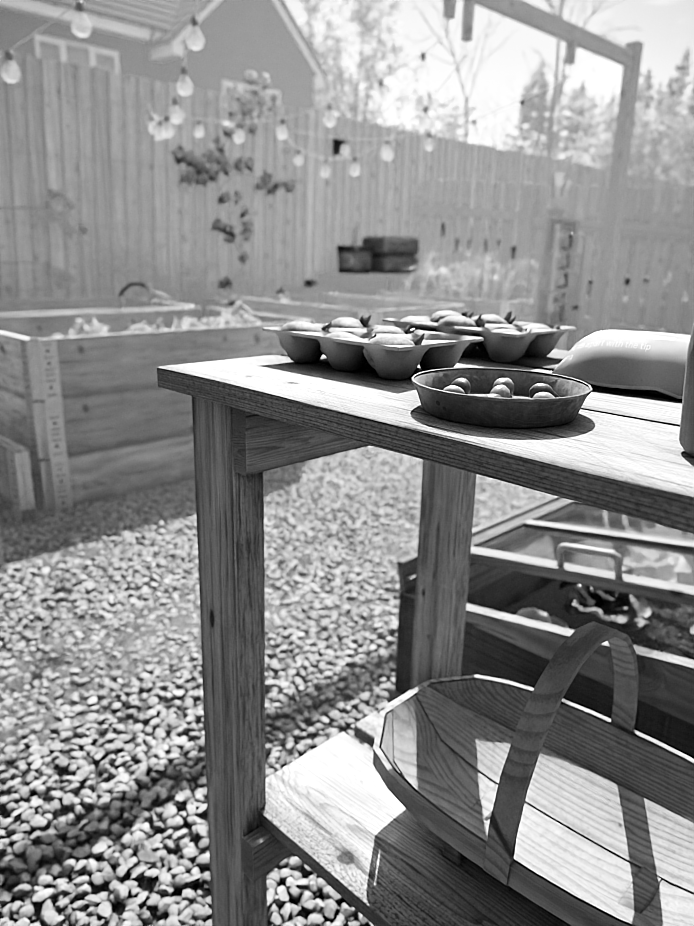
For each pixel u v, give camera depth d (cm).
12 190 408.9
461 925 68.9
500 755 85.7
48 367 228.2
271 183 530.6
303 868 106.1
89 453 244.4
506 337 75.6
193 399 71.5
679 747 96.9
